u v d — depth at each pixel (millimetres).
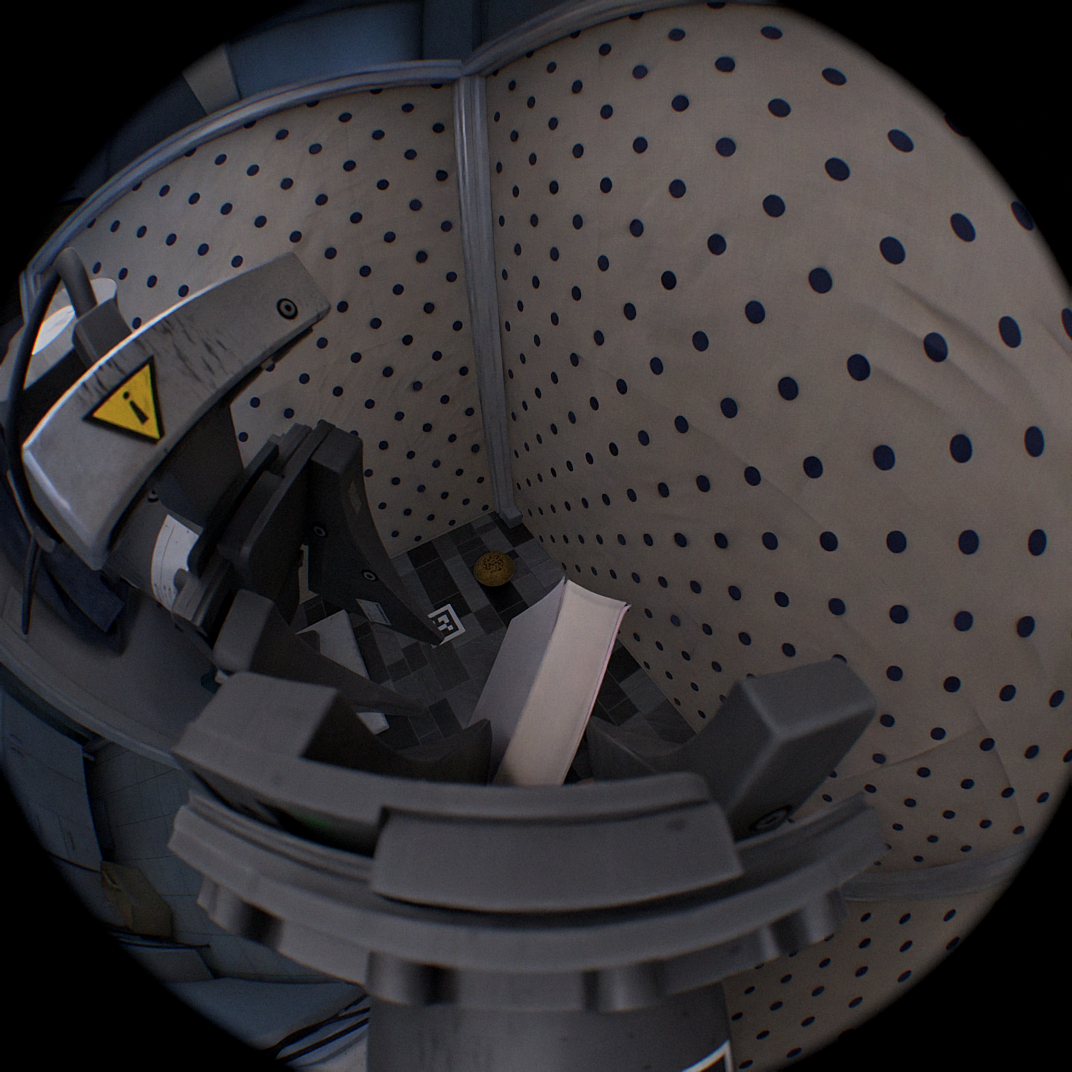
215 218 165
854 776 200
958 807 80
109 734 293
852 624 187
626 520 398
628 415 318
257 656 69
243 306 53
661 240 190
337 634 537
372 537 143
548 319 348
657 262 204
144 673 498
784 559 230
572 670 129
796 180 90
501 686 199
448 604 595
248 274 53
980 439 75
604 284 258
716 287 179
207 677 663
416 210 297
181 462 59
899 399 114
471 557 657
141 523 74
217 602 73
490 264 372
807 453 182
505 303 402
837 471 167
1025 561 58
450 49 366
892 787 156
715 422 238
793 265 128
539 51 108
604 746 102
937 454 103
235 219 183
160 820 604
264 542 86
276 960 364
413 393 473
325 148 180
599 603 139
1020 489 57
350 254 297
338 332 356
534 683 125
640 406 299
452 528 697
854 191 68
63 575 238
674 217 169
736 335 187
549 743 120
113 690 354
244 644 65
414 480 575
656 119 119
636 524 384
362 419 454
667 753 57
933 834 96
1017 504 61
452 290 398
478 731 109
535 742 119
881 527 150
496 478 635
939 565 117
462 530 699
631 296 243
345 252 292
